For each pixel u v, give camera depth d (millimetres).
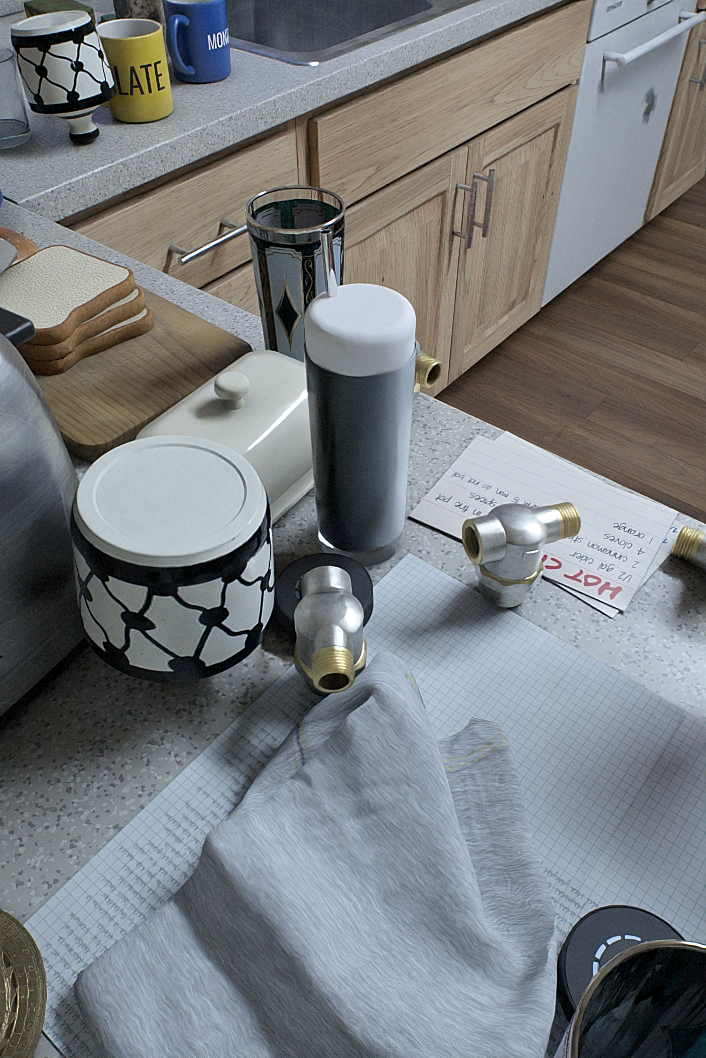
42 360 643
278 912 353
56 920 383
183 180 1095
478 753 433
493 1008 345
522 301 2118
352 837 393
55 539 427
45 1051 348
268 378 574
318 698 465
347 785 406
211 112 1088
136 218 1058
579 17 1689
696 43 2225
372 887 381
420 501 576
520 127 1703
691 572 530
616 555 537
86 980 352
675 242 2745
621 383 2205
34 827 415
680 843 407
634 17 1888
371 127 1336
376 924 371
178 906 378
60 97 944
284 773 418
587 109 1925
